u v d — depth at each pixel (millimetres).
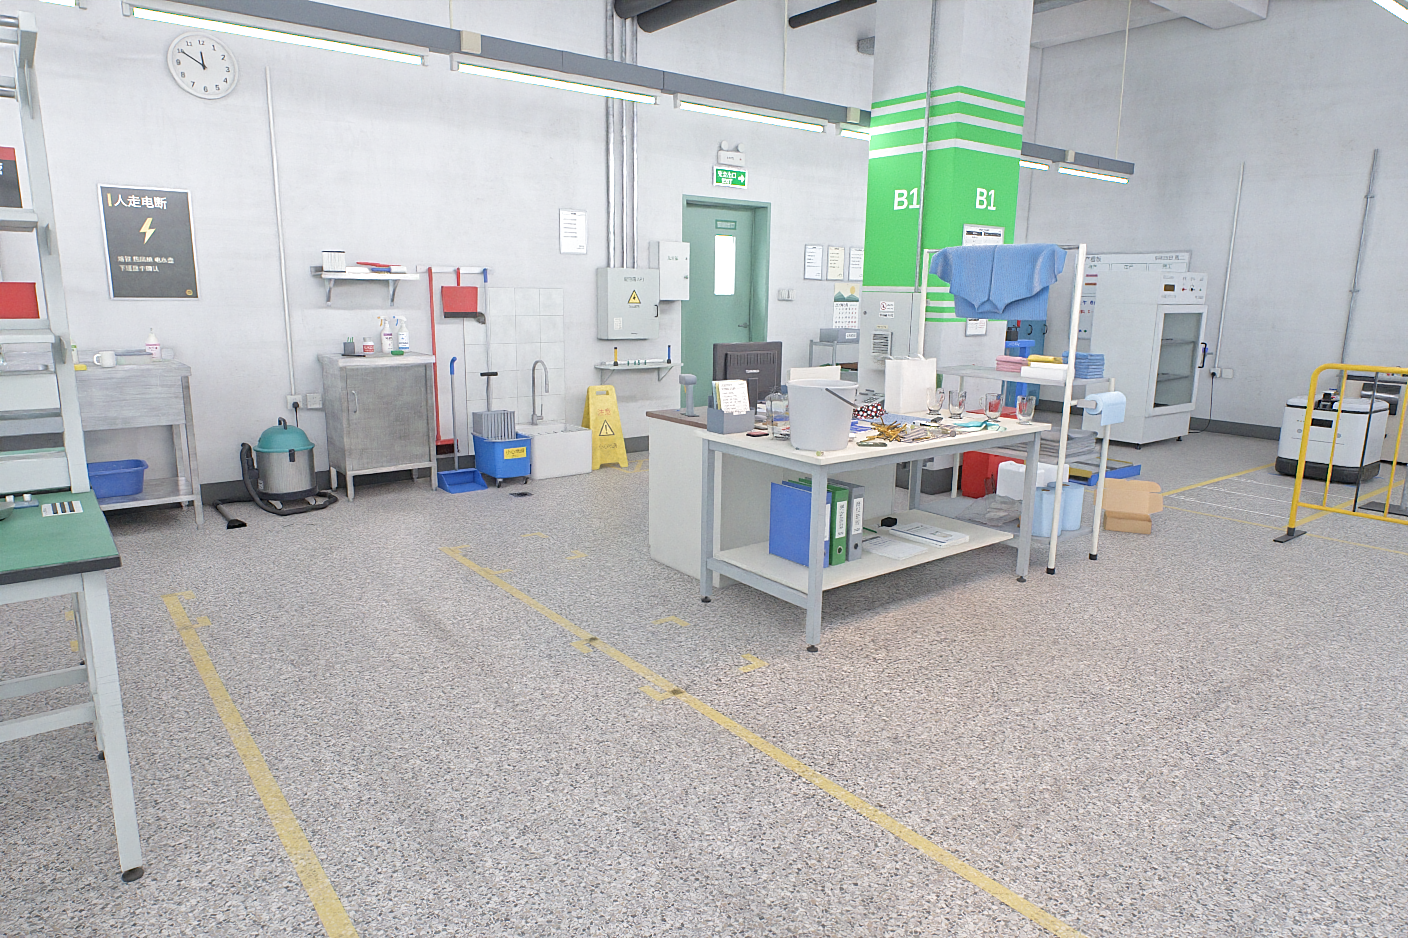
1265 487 6330
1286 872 2102
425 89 5796
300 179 5429
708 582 3829
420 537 4770
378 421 5531
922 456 3554
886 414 4241
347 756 2555
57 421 2335
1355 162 7668
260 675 3071
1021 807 2352
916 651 3359
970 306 4531
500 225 6270
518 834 2204
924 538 4001
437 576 4138
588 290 6793
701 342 7797
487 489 5911
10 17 1835
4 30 1948
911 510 4605
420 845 2155
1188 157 8730
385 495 5702
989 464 5746
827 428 3253
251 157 5246
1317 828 2278
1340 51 7663
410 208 5865
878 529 4230
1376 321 7677
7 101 4530
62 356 2314
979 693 3016
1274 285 8263
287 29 3833
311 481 5373
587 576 4170
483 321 6305
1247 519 5417
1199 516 5473
